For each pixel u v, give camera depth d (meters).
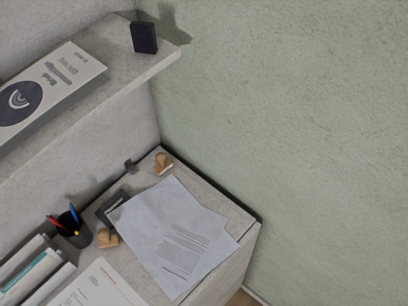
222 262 0.815
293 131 0.583
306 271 0.925
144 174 0.959
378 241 0.602
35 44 0.530
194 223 0.871
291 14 0.426
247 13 0.479
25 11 0.478
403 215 0.510
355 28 0.373
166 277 0.790
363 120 0.456
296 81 0.502
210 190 0.927
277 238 0.915
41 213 0.779
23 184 0.682
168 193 0.923
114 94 0.489
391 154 0.455
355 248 0.674
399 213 0.514
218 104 0.693
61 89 0.467
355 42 0.386
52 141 0.441
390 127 0.428
